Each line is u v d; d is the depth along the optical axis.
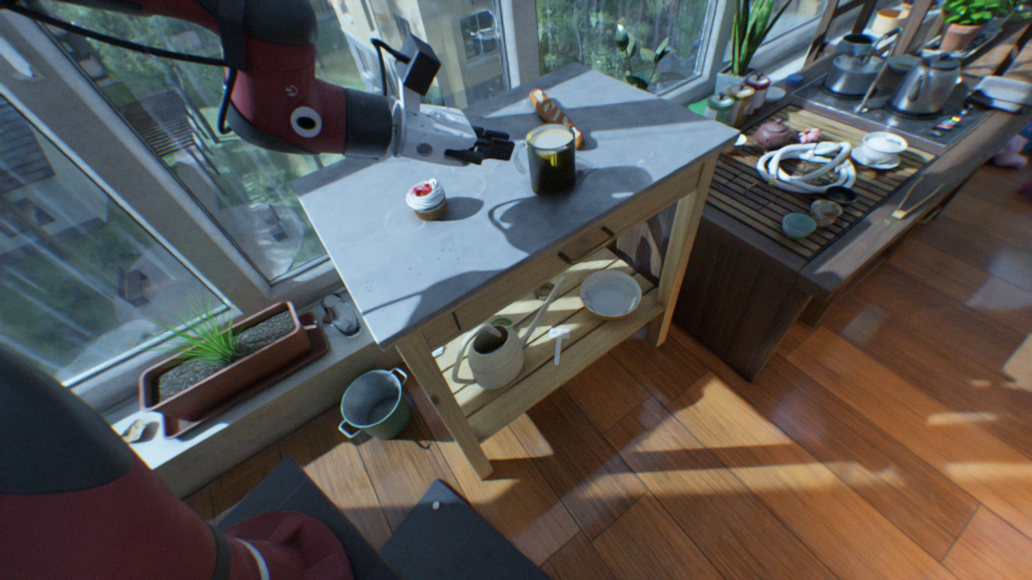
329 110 0.486
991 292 1.351
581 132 0.799
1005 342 1.235
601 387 1.277
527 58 1.323
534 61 1.345
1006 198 1.616
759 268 0.991
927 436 1.090
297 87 0.437
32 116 0.790
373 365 1.330
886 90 1.326
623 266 1.302
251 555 0.347
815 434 1.122
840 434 1.115
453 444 1.209
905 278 1.421
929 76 1.140
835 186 1.007
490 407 1.040
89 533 0.218
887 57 1.148
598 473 1.115
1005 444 1.058
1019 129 1.140
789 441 1.117
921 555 0.931
